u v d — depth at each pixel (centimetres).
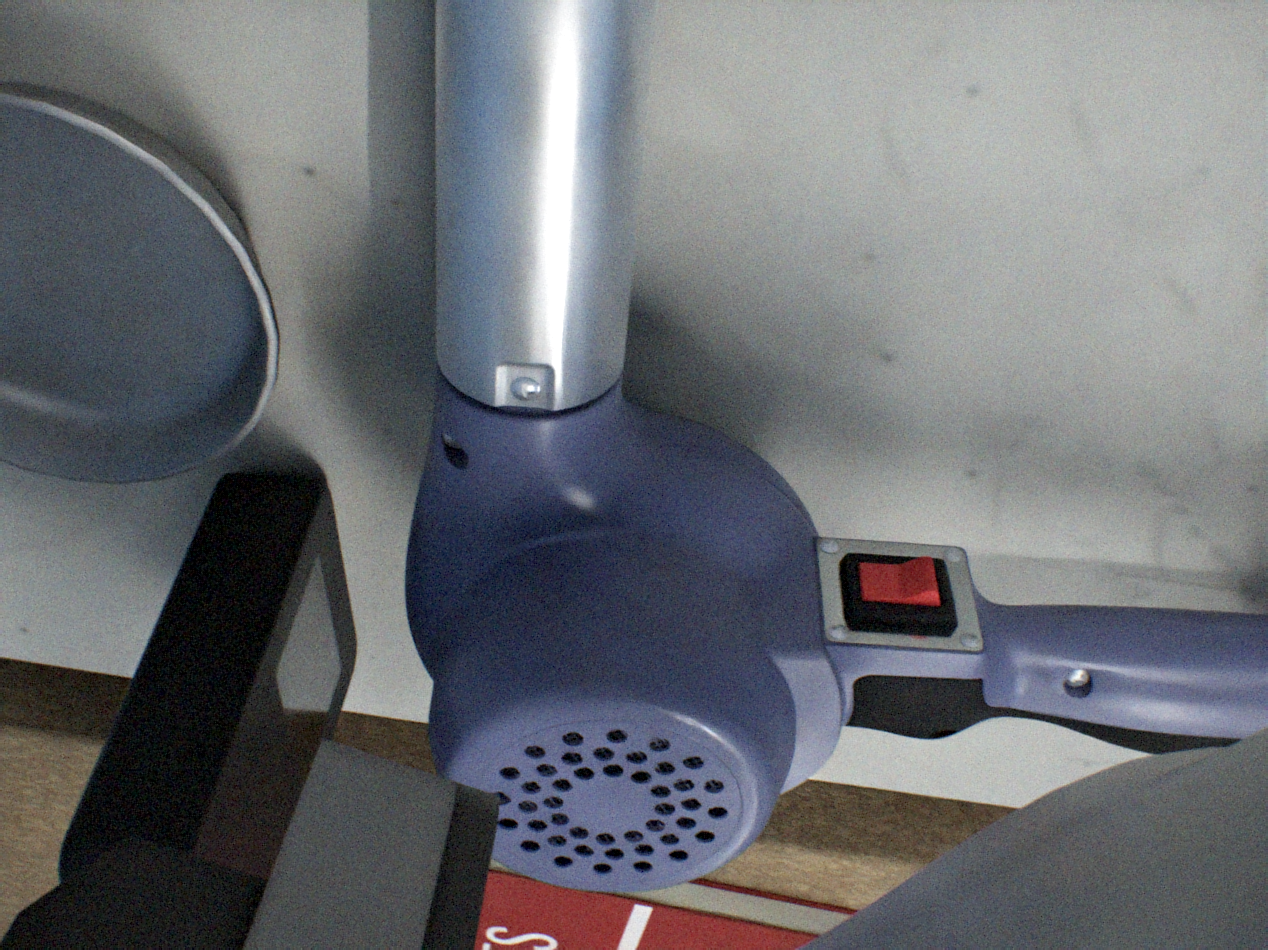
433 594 31.5
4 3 29.5
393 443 36.7
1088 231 30.3
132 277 33.0
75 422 35.7
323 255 33.0
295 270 33.4
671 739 28.2
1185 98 28.0
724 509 30.4
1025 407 33.6
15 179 31.5
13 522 40.4
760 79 28.9
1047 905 5.6
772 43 28.3
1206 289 30.9
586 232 26.0
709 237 31.5
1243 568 36.2
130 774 31.0
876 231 30.9
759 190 30.6
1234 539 35.6
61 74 30.5
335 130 30.7
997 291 31.6
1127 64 27.7
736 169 30.3
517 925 47.4
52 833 49.5
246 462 37.7
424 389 35.4
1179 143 28.7
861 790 46.6
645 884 31.1
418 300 33.6
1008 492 35.4
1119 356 32.3
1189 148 28.7
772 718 29.1
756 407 34.5
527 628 28.5
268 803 34.7
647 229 31.5
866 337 32.8
